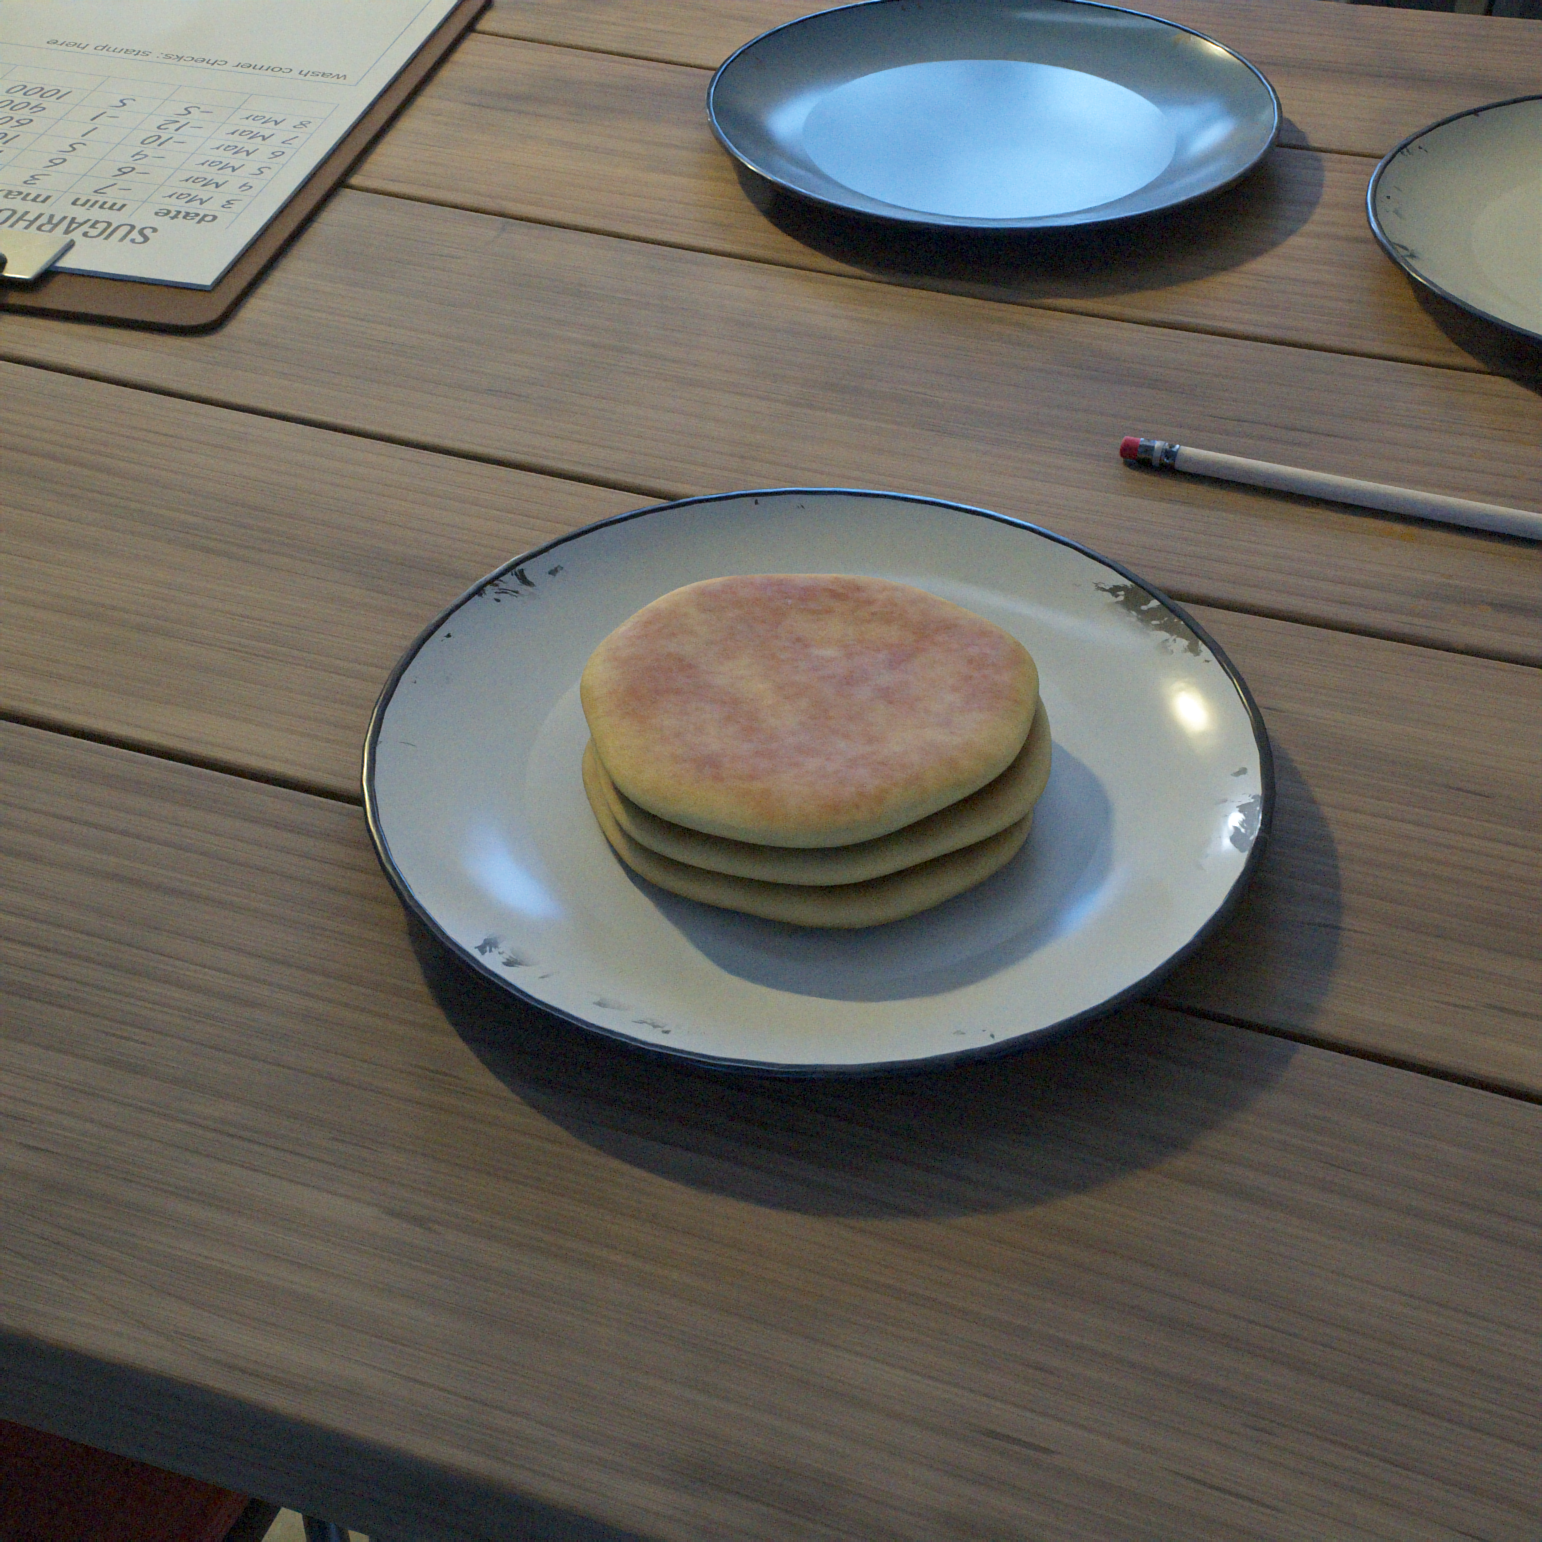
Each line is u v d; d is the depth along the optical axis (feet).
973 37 2.840
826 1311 1.276
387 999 1.477
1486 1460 1.209
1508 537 1.947
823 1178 1.354
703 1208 1.335
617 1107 1.400
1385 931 1.539
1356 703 1.751
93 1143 1.378
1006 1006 1.420
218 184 2.480
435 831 1.557
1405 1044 1.452
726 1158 1.366
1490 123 2.554
